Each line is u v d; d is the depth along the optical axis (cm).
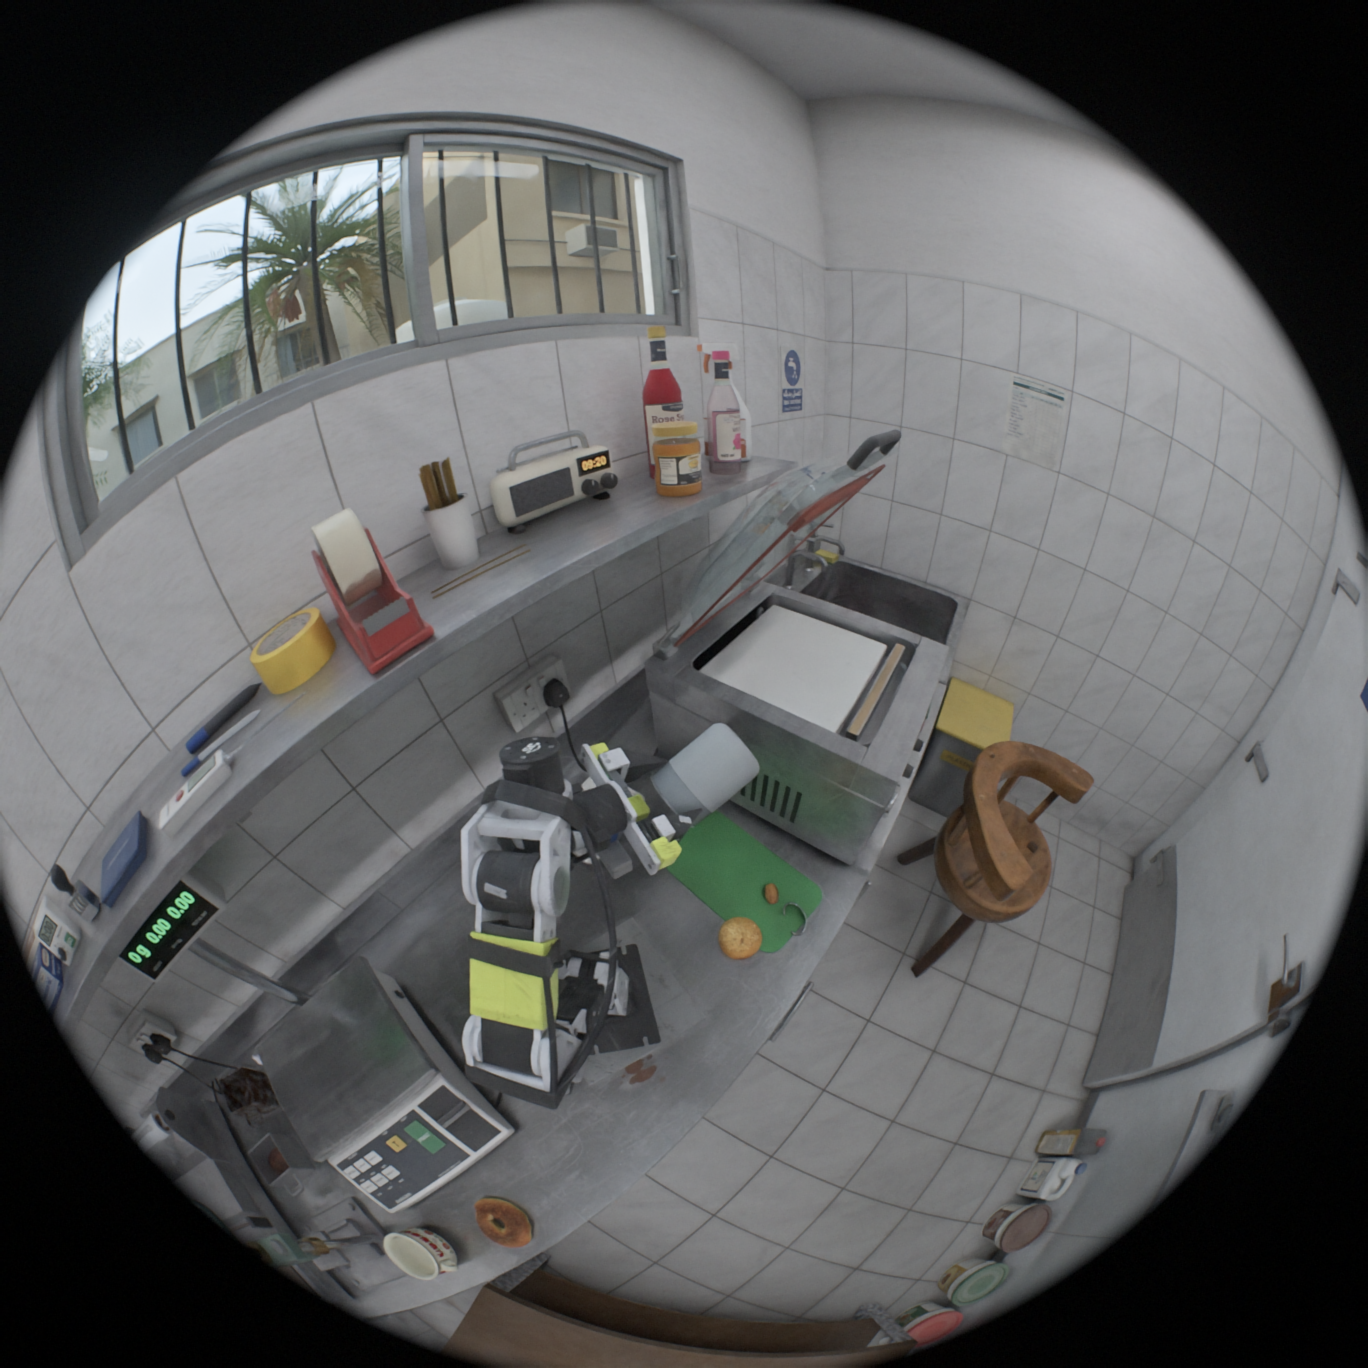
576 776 95.3
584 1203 30.3
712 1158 80.7
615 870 43.6
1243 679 59.4
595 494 64.0
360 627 32.6
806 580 155.8
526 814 35.6
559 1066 25.4
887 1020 110.8
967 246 62.2
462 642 41.5
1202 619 70.5
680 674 74.4
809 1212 58.8
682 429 58.8
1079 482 89.1
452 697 68.5
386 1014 43.5
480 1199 27.5
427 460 48.7
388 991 50.3
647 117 29.6
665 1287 35.8
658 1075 48.7
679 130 35.6
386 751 60.7
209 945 27.8
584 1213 28.7
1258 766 46.2
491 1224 23.4
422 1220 20.7
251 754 28.1
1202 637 72.6
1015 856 80.2
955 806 162.6
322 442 35.5
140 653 22.8
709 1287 35.3
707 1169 77.5
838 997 121.2
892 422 124.0
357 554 33.9
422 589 48.9
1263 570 39.1
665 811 87.1
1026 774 104.1
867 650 79.4
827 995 122.4
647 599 101.2
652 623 106.4
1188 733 88.4
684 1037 53.5
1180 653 83.0
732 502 113.0
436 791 71.9
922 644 76.5
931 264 75.1
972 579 138.0
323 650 37.9
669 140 36.9
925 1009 110.4
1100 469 80.7
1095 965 97.4
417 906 70.7
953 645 121.2
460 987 59.0
